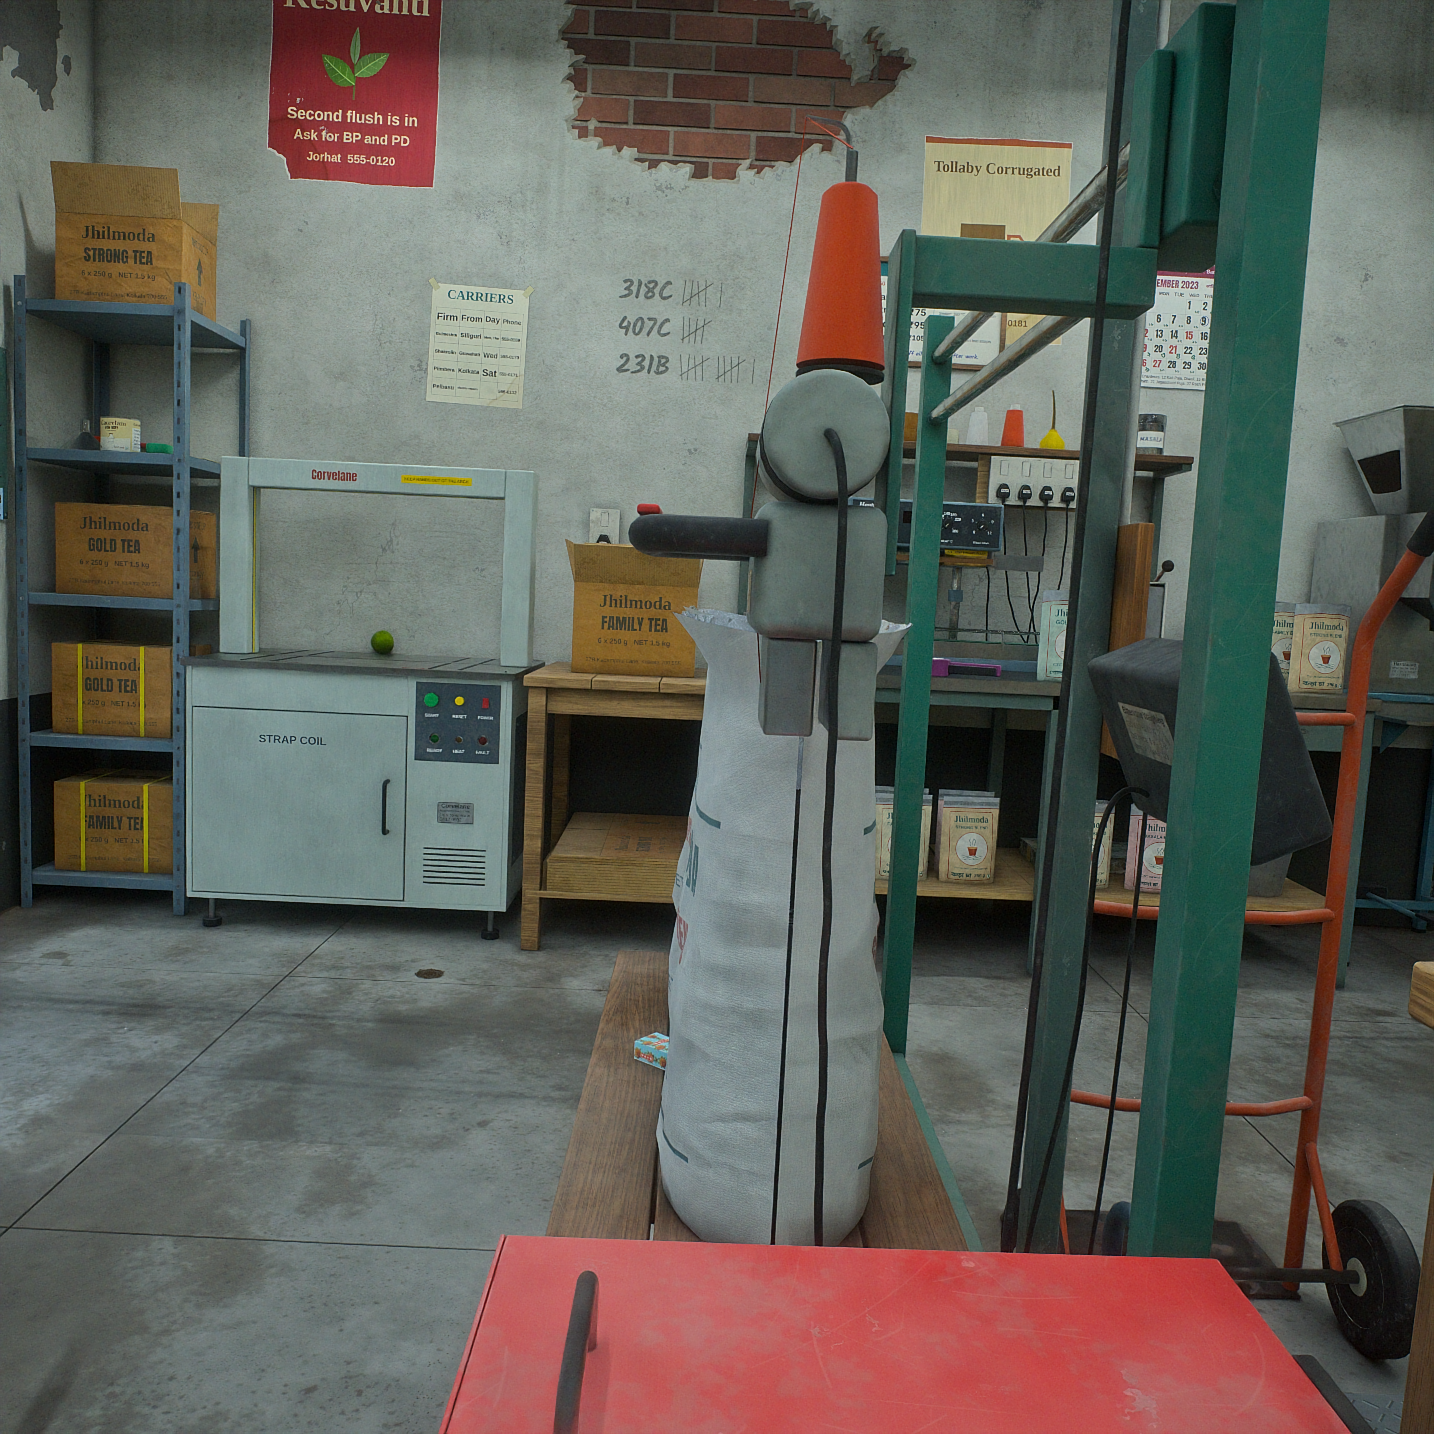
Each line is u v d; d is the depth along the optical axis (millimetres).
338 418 3629
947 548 3204
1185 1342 575
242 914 3352
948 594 3400
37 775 3409
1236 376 690
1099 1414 520
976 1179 2014
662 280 3597
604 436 3644
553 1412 505
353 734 3138
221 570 3308
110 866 3362
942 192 3578
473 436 3640
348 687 3127
